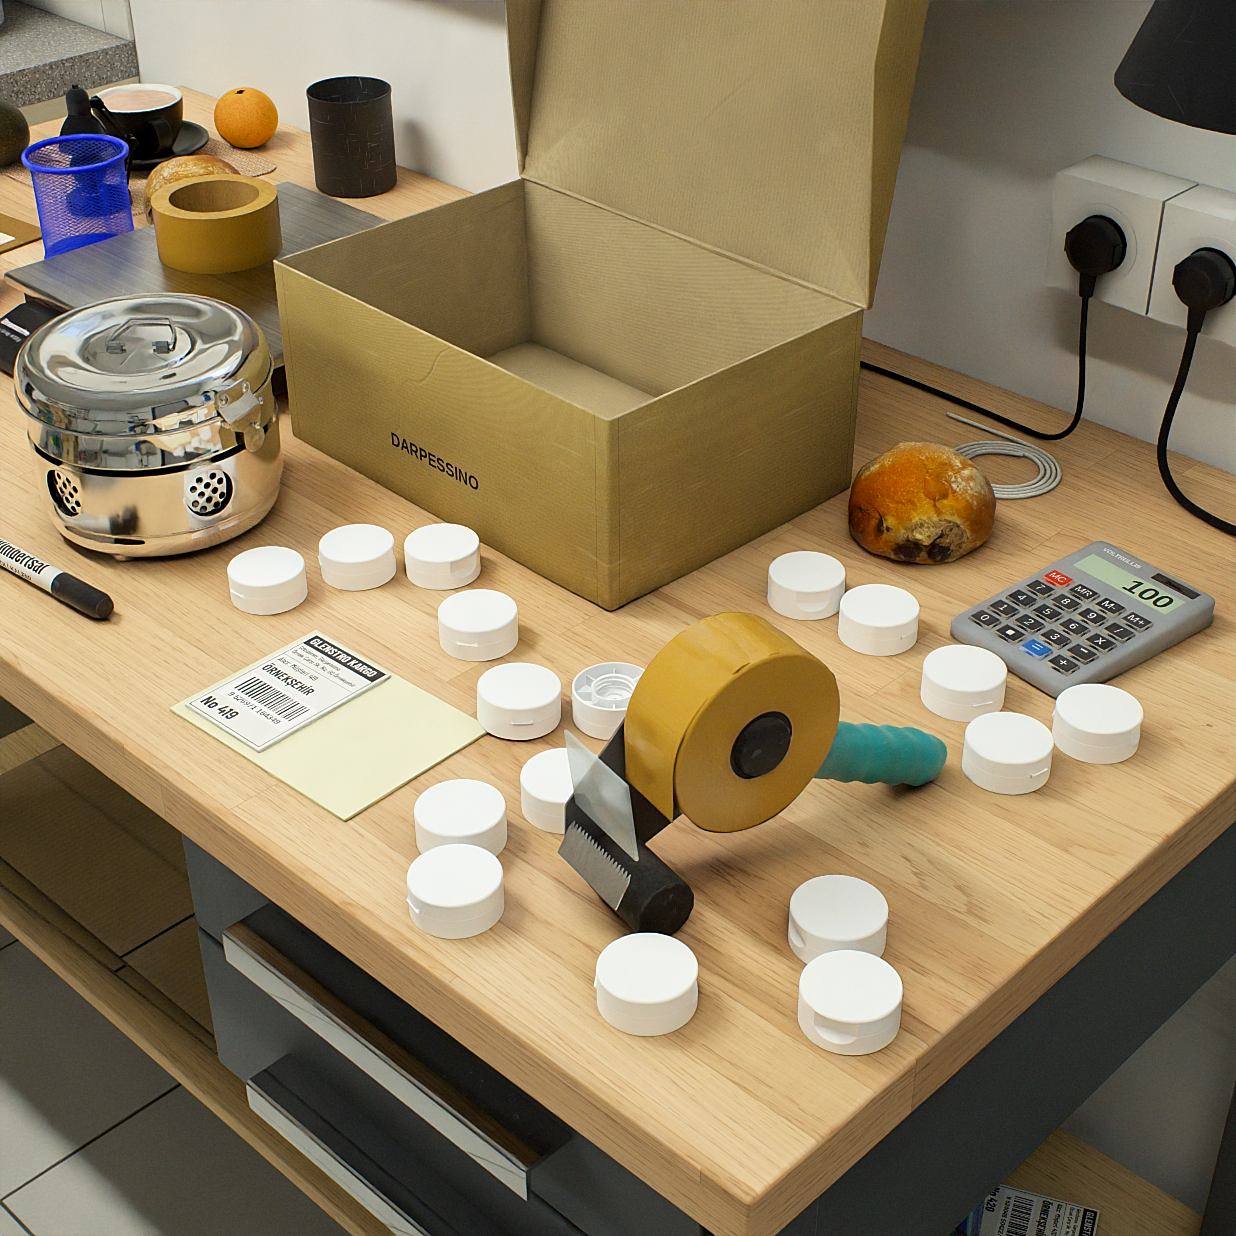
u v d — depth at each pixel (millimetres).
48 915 2030
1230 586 1282
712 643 959
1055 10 1369
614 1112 907
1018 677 1195
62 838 2123
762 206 1362
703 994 964
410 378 1318
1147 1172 1784
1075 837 1065
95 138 1742
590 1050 933
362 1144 1164
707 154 1388
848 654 1217
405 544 1287
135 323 1329
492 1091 1033
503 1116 1018
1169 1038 1695
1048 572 1266
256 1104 1210
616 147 1450
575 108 1471
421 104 1904
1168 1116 1735
